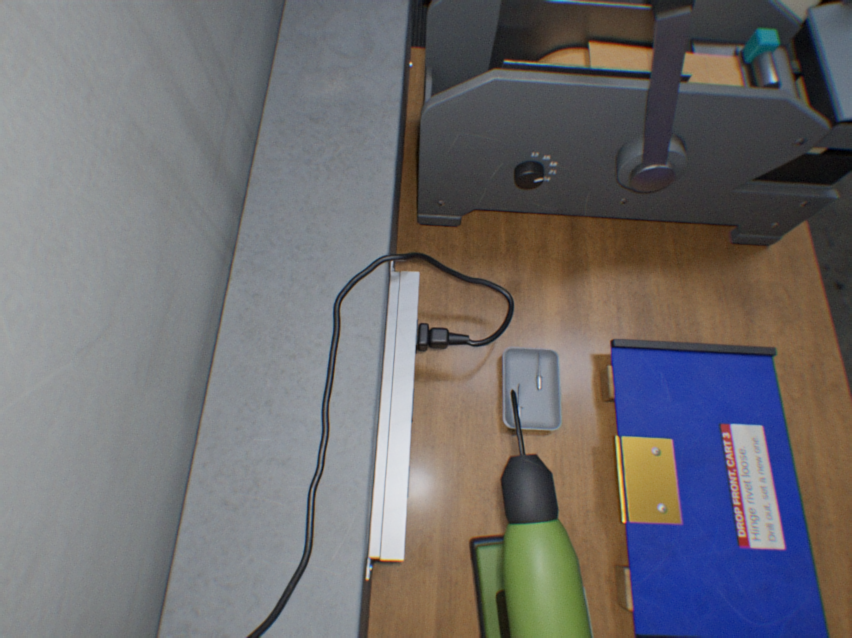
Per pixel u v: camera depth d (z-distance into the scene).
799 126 0.478
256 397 0.451
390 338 0.512
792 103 0.452
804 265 0.687
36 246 0.260
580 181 0.575
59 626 0.293
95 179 0.303
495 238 0.679
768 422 0.574
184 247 0.422
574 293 0.656
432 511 0.555
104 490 0.329
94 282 0.308
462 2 0.519
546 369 0.614
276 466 0.431
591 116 0.477
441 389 0.603
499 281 0.657
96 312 0.311
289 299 0.485
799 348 0.644
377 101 0.574
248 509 0.418
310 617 0.393
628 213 0.634
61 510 0.289
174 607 0.391
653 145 0.466
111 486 0.337
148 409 0.379
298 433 0.442
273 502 0.421
